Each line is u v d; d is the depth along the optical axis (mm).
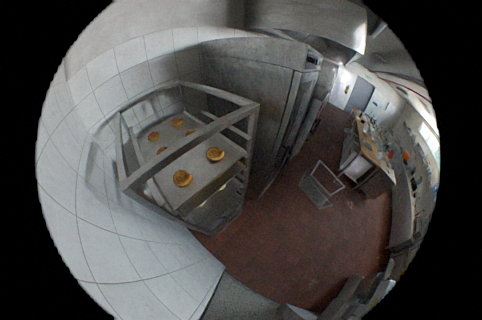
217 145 605
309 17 353
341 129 3173
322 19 303
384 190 1151
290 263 1163
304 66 384
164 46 468
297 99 543
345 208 1588
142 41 333
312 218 1559
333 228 1402
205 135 291
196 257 790
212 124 305
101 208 247
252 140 504
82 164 225
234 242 1393
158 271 284
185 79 766
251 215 1639
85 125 317
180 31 453
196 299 262
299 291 841
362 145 1437
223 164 533
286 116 608
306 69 420
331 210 1605
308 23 406
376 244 915
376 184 1296
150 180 350
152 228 586
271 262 1201
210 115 586
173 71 651
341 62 1903
